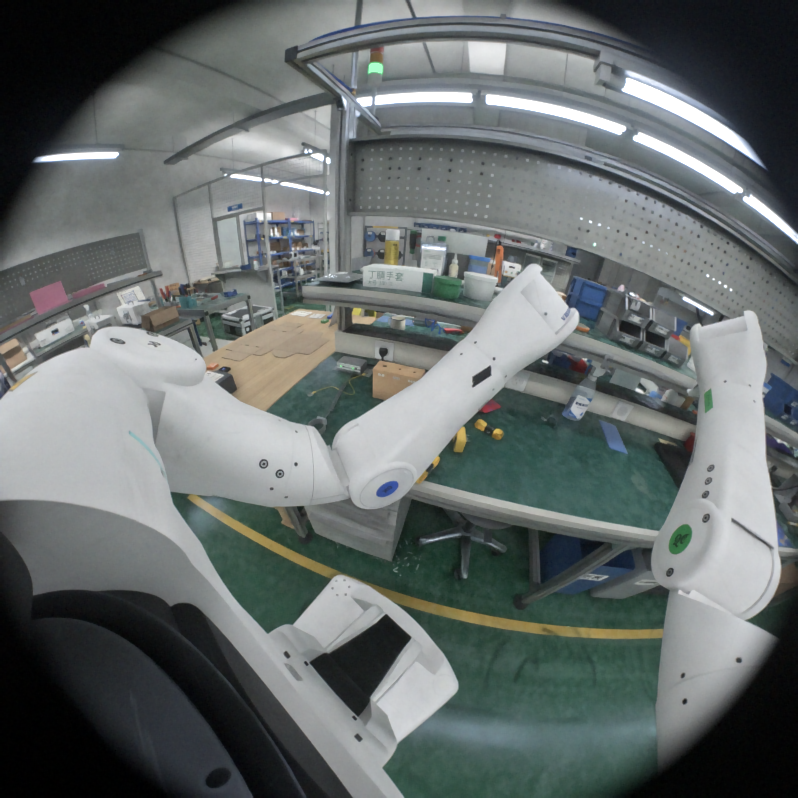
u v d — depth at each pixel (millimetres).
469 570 1123
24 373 1179
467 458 668
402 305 714
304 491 226
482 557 1178
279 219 4953
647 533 466
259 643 88
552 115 1056
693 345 209
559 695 617
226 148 2740
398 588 1043
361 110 589
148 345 132
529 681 689
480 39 213
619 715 476
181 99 1132
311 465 228
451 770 435
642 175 536
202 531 1117
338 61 1164
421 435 269
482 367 265
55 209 1112
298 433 235
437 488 585
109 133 1056
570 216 617
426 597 1014
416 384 295
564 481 613
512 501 562
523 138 638
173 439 139
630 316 548
